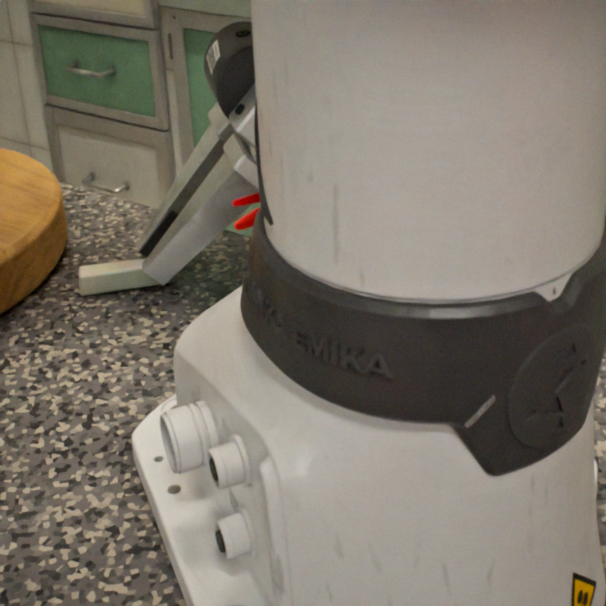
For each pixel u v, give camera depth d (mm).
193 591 360
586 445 318
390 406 275
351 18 232
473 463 285
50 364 515
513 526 298
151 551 394
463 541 295
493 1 221
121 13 2068
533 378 271
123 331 540
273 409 309
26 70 2360
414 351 265
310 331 280
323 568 305
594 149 259
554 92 239
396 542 297
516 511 296
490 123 238
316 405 294
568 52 235
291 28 247
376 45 232
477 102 235
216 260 605
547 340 268
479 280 259
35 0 2219
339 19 234
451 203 248
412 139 241
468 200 248
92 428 466
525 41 228
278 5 249
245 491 343
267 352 306
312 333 279
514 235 255
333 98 246
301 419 298
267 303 294
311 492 296
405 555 298
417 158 244
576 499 316
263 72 269
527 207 252
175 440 361
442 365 266
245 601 354
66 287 586
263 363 319
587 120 251
